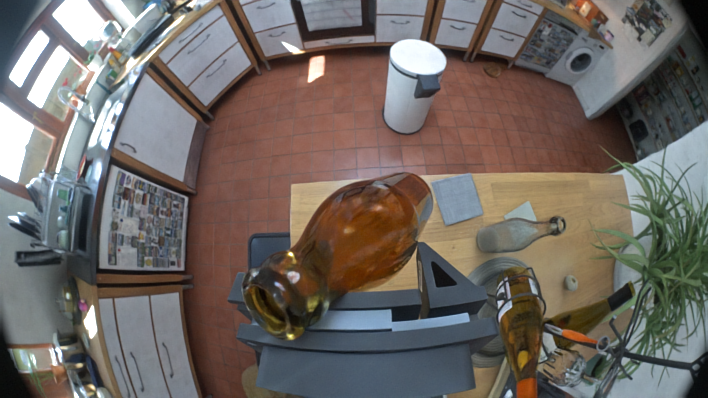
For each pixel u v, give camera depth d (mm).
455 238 451
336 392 57
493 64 1635
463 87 1597
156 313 869
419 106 1188
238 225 1401
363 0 1120
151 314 827
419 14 1225
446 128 1505
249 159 1513
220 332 1226
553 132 1484
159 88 943
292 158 1494
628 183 434
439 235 455
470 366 57
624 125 1522
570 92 1613
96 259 546
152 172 981
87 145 646
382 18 1283
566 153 1433
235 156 1526
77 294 408
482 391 358
